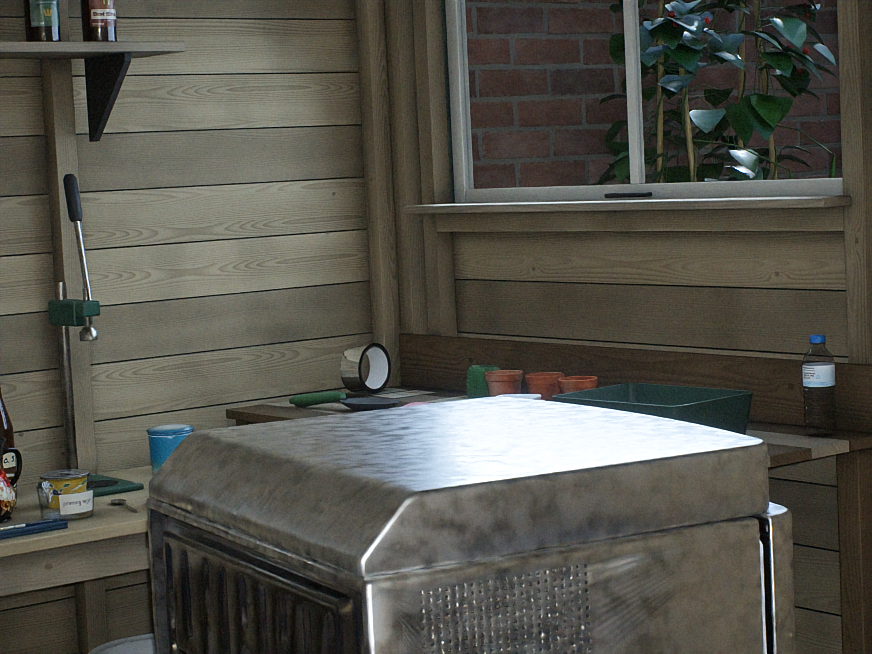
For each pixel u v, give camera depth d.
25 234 3.955
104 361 4.076
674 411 3.239
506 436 2.653
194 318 4.207
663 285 3.865
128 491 3.766
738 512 2.461
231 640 2.613
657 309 3.878
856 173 3.385
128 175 4.096
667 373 3.772
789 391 3.525
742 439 2.521
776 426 3.525
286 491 2.478
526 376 3.855
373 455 2.539
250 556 2.560
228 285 4.257
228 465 2.672
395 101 4.429
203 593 2.695
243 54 4.260
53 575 3.394
